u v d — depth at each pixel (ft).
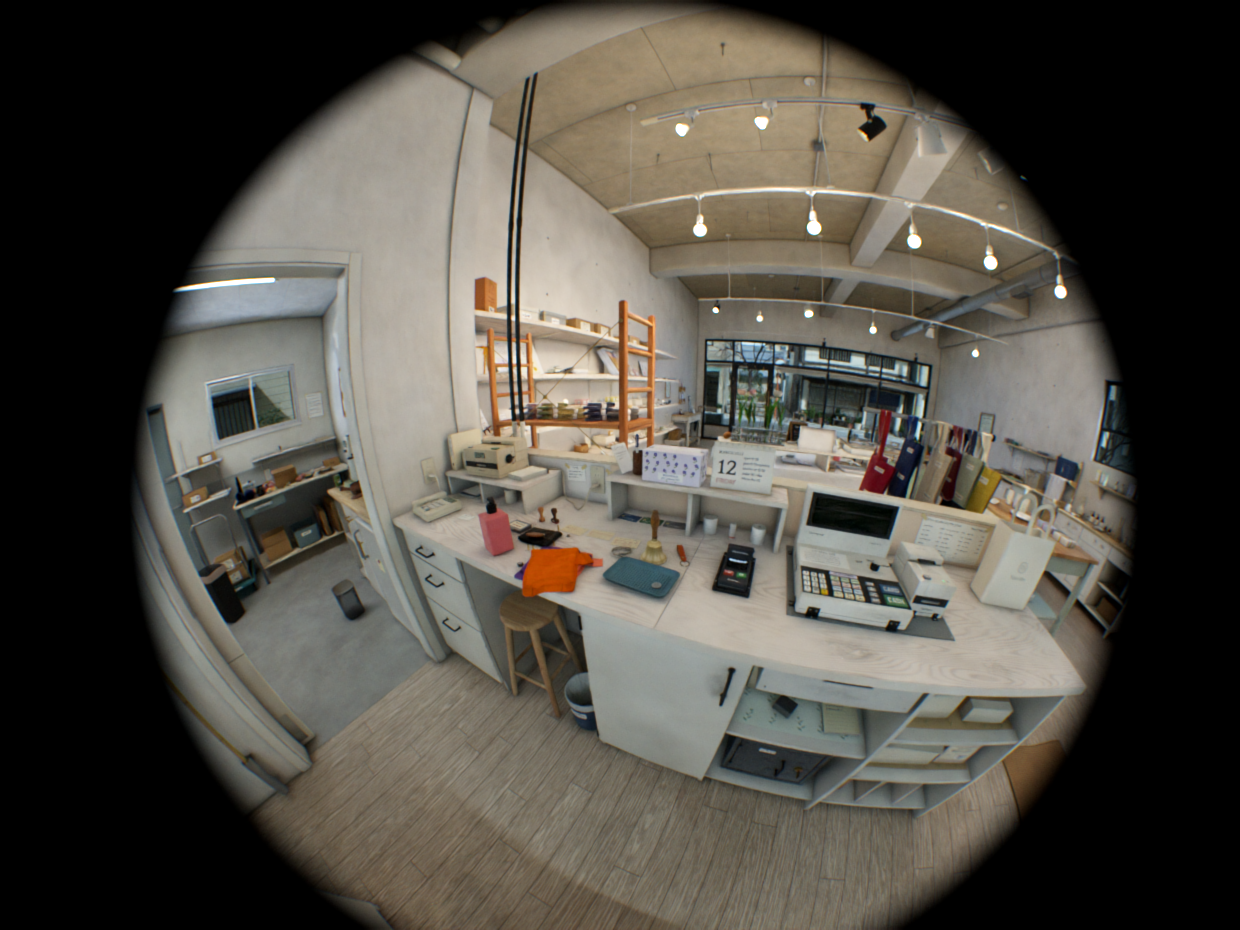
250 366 4.881
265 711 1.796
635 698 2.698
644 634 2.148
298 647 3.982
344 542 8.512
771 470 2.953
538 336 7.842
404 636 5.125
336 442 8.766
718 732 2.394
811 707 2.475
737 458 3.063
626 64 2.473
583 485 4.416
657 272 13.764
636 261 12.337
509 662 4.028
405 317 3.271
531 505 4.010
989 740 1.153
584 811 2.648
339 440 8.458
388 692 3.804
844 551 2.619
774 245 10.773
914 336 15.983
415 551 3.590
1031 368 6.430
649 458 3.325
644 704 2.677
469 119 2.400
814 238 9.661
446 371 4.192
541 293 7.747
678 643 2.037
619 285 11.492
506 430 7.113
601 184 7.487
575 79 2.832
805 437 8.481
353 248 2.178
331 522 7.969
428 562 3.769
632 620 2.174
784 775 2.603
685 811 2.648
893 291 12.557
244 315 3.802
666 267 13.333
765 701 2.644
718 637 1.987
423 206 2.738
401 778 2.519
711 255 12.203
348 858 1.171
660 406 14.479
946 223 4.878
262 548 6.225
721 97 3.285
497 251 5.906
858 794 2.145
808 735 2.184
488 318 5.189
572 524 3.699
